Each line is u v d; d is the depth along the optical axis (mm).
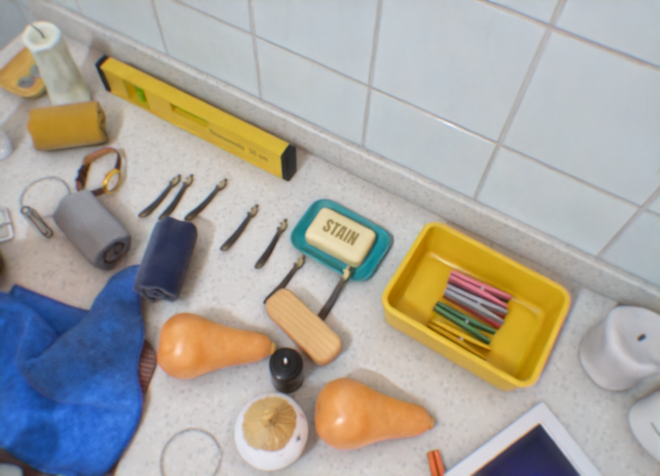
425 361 646
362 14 561
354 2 555
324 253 704
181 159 768
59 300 670
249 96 757
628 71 466
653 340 593
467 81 559
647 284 642
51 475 578
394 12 540
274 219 728
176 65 780
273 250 707
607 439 611
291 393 626
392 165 710
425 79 585
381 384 633
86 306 667
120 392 597
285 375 584
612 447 607
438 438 607
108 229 658
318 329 625
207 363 594
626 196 568
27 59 837
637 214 578
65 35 870
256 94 757
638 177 542
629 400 631
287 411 551
